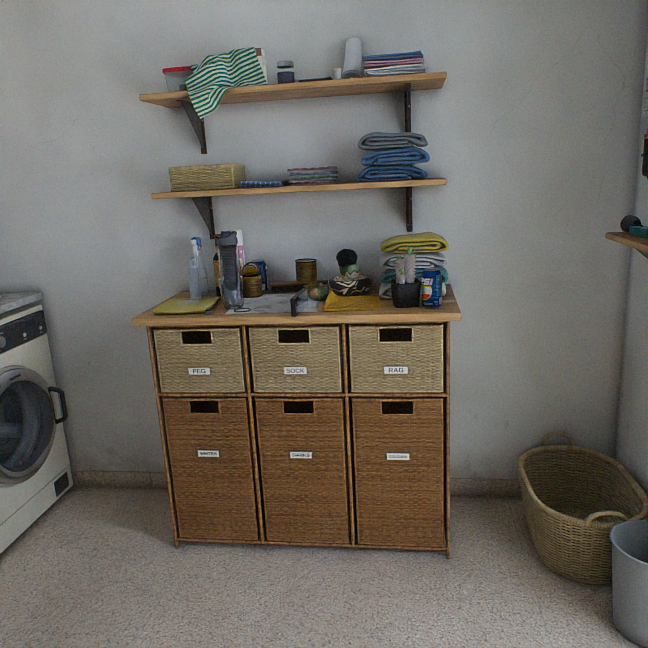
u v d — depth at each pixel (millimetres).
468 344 2249
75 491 2602
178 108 2167
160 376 1998
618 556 1612
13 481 2165
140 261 2339
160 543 2196
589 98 1978
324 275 2255
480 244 2148
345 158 2133
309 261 2096
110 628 1789
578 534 1810
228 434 2018
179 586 1958
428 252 1977
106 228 2323
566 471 2269
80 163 2269
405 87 1930
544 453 2268
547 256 2127
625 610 1626
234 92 1885
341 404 1936
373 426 1940
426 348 1848
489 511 2288
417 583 1913
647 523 1710
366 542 2053
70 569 2075
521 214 2102
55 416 2423
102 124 2219
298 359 1916
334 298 2011
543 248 2122
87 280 2391
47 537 2271
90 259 2365
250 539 2112
